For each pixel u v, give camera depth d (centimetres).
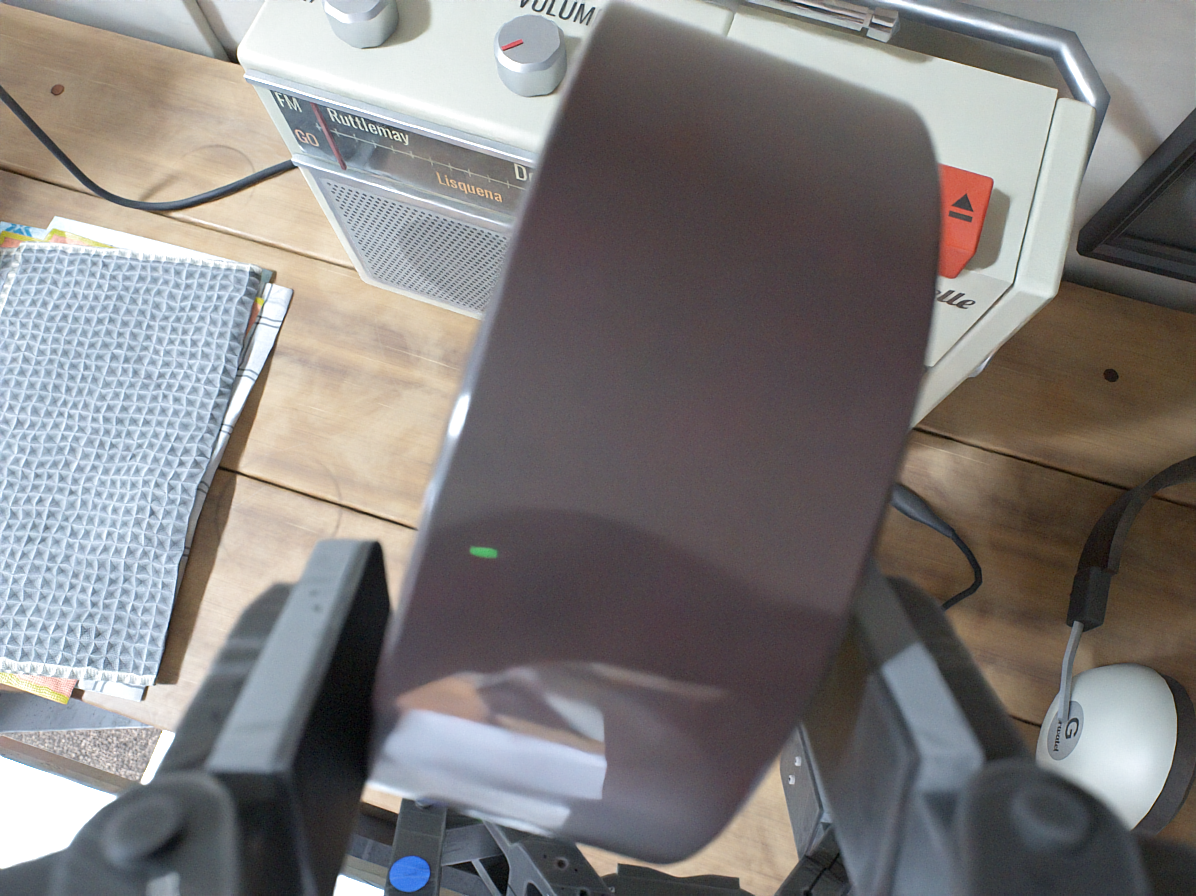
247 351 45.4
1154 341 45.2
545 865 19.6
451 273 40.4
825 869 20.6
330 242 47.7
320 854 7.7
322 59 29.8
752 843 38.2
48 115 50.5
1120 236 42.5
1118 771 32.5
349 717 8.7
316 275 47.1
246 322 45.3
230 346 44.6
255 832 6.7
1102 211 41.9
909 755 6.9
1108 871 5.9
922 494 42.9
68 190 49.0
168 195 48.7
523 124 28.8
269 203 48.5
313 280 47.0
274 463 43.9
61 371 44.3
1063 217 27.5
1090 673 36.3
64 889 5.7
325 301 46.6
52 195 48.9
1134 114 36.7
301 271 47.2
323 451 44.0
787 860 38.0
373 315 46.3
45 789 43.1
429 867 19.7
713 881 20.7
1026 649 40.5
